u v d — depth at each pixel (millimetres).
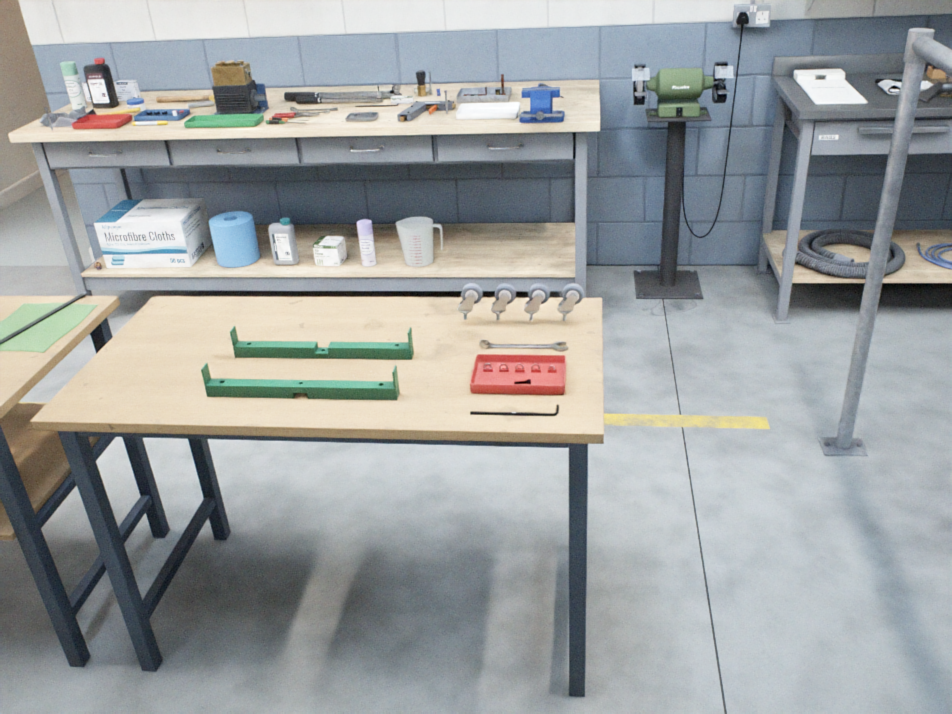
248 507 2819
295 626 2366
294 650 2294
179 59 4046
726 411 3157
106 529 2017
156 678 2237
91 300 2352
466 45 3872
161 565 2602
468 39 3859
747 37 3726
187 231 3901
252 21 3923
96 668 2275
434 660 2242
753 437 3011
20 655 2326
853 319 3709
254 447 3110
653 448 2985
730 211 4115
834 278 3612
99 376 1990
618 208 4169
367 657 2261
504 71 3911
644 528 2637
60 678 2252
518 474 2898
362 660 2254
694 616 2326
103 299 2354
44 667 2287
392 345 1985
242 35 3959
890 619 2284
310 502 2825
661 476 2850
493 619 2352
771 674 2152
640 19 3739
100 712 2154
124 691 2206
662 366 3453
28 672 2275
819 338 3583
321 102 3731
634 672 2178
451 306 2211
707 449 2965
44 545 2107
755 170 4006
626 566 2501
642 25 3753
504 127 3328
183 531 2732
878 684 2111
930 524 2589
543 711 2092
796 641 2236
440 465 2962
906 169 3928
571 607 1976
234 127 3472
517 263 3789
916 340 3530
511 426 1733
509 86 3849
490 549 2591
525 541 2613
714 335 3650
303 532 2699
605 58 3834
